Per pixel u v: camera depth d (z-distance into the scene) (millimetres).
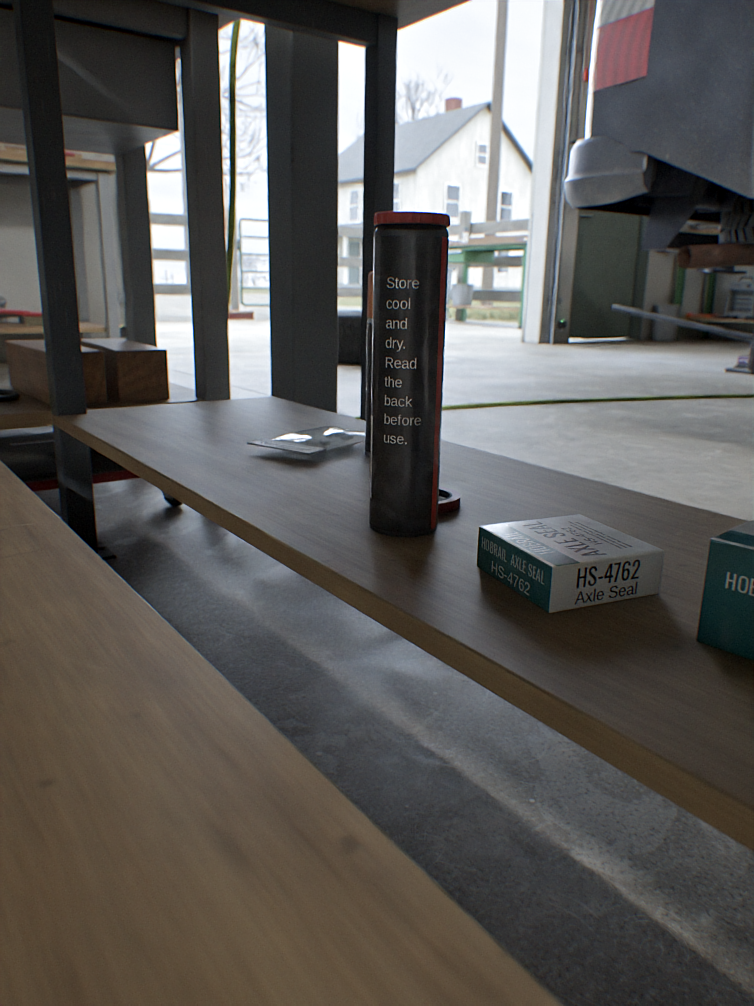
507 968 218
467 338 6424
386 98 1275
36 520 614
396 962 219
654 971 475
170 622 948
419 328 549
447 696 789
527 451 1991
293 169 1362
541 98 5590
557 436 2203
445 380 3481
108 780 296
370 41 1240
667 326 6468
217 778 299
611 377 3738
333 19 1196
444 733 724
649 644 420
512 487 746
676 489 1638
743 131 1958
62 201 1030
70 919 232
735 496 1591
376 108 1270
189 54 1243
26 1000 205
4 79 1149
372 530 606
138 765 306
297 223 1389
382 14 1237
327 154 1392
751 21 1908
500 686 394
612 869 558
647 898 532
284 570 1128
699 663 399
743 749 325
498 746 705
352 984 212
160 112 1287
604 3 2312
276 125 1381
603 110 2352
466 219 9548
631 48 2233
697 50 2050
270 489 721
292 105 1334
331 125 1384
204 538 1262
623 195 2341
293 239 1393
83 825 272
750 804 290
